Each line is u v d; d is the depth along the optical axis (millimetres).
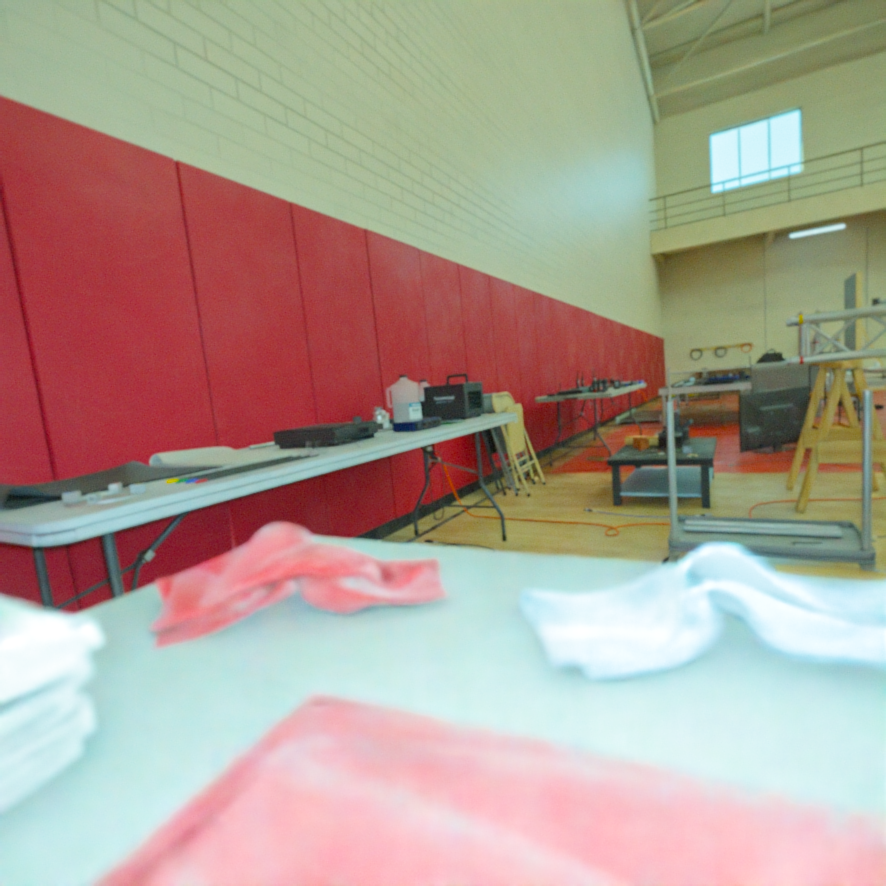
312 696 304
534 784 217
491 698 290
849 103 14301
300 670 339
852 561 1953
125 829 221
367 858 188
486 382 4602
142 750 273
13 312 1566
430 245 3905
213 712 301
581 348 7603
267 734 273
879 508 2933
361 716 279
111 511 1028
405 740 256
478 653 340
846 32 13126
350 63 3113
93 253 1768
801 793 207
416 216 3738
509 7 5493
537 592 384
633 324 12210
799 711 255
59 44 1745
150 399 1930
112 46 1897
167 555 1974
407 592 440
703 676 291
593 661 298
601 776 218
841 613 276
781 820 190
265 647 376
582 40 8365
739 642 323
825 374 3310
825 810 192
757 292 15990
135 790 244
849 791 206
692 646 306
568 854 184
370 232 3150
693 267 16727
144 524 1899
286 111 2647
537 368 5836
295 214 2604
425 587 452
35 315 1616
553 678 303
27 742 251
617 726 257
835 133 14538
